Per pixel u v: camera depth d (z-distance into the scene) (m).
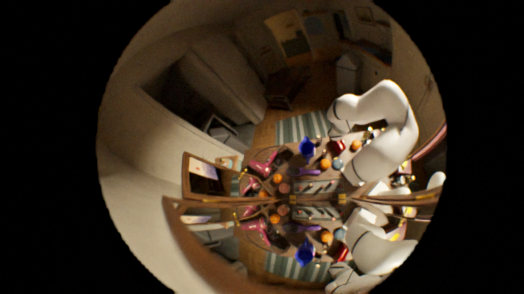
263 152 0.828
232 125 2.853
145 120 0.407
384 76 0.539
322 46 2.029
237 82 1.496
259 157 0.825
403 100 0.064
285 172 0.658
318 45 2.035
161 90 1.583
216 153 1.141
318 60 2.356
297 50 3.259
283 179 0.641
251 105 1.856
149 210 0.081
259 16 1.321
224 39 1.057
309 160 0.587
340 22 0.850
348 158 0.494
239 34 1.741
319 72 2.122
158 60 0.354
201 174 0.249
